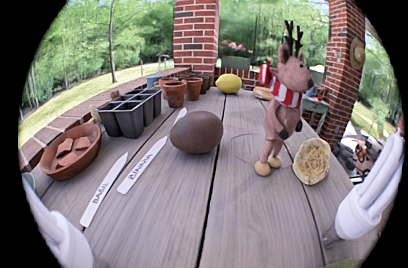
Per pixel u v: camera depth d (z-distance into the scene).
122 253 0.078
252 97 0.490
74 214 0.090
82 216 0.092
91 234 0.081
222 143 0.231
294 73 0.105
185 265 0.082
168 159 0.191
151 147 0.211
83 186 0.126
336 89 1.169
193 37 1.160
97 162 0.167
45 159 0.118
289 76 0.110
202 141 0.173
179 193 0.145
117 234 0.092
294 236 0.099
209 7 0.977
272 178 0.168
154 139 0.231
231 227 0.114
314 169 0.156
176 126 0.178
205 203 0.137
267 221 0.118
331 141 1.471
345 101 1.164
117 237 0.089
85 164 0.149
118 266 0.066
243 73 1.479
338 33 0.890
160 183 0.154
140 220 0.111
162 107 0.361
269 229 0.110
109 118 0.203
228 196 0.145
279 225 0.112
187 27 1.106
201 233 0.109
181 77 0.454
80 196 0.112
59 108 3.956
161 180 0.158
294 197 0.140
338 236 0.065
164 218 0.117
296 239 0.096
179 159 0.193
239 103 0.416
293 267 0.073
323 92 1.377
